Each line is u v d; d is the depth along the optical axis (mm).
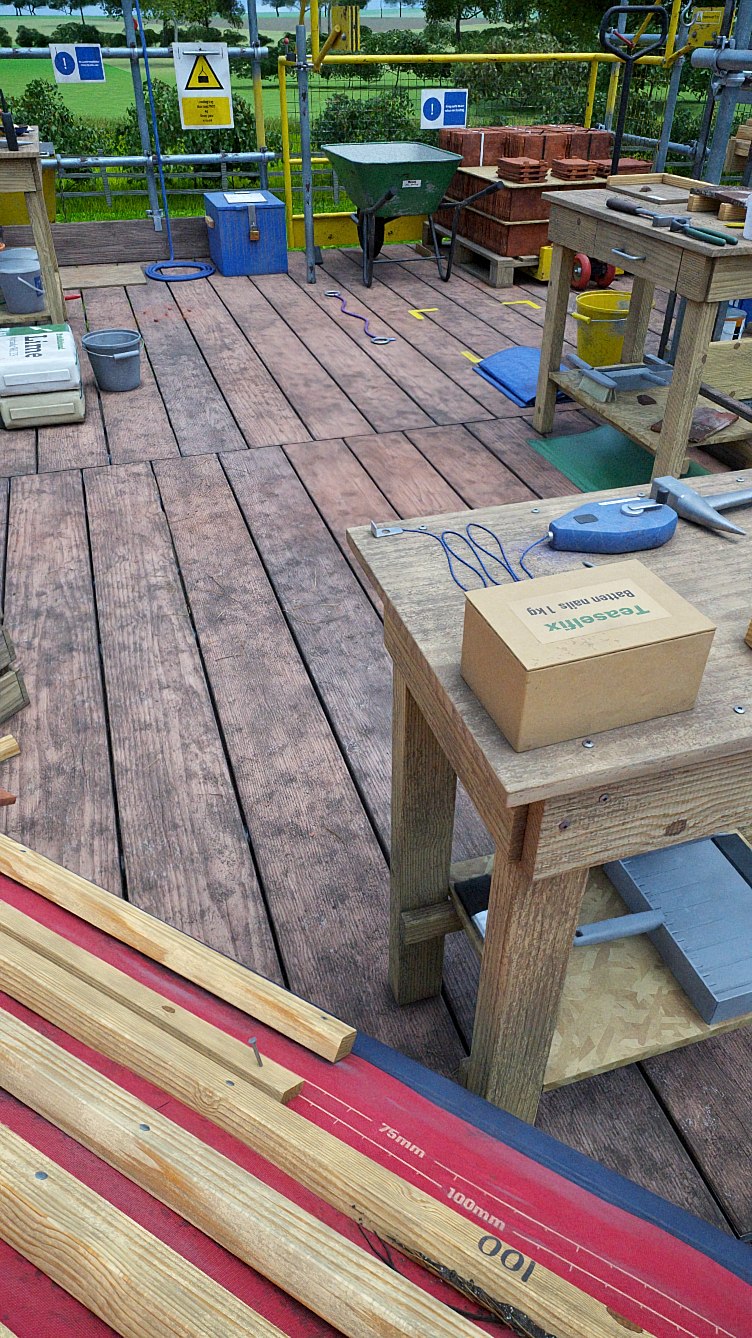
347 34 3846
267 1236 516
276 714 1834
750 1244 1119
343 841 1547
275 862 1510
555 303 2837
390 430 3122
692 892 1157
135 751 1740
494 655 617
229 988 831
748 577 811
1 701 1790
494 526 893
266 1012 813
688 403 2309
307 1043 792
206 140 20738
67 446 2995
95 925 900
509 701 608
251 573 2306
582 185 4674
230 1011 826
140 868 1500
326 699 1876
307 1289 502
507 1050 875
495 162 5157
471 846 1541
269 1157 627
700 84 49710
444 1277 570
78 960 799
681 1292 633
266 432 3104
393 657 913
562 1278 577
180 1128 587
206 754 1733
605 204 2537
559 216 2679
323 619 2128
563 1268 620
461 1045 1242
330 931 1396
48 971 750
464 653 671
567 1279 610
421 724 969
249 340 4010
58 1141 569
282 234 4962
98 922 899
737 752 639
